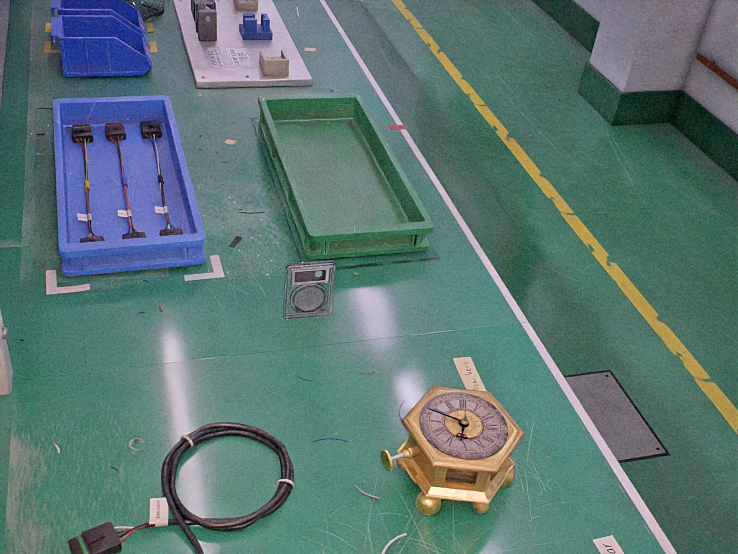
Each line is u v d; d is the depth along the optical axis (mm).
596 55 3539
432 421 861
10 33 1678
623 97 3389
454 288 1175
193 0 1769
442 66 3763
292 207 1269
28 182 1276
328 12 1940
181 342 1036
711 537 1887
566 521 882
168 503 836
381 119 1552
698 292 2608
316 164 1387
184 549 812
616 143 3340
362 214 1284
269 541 828
